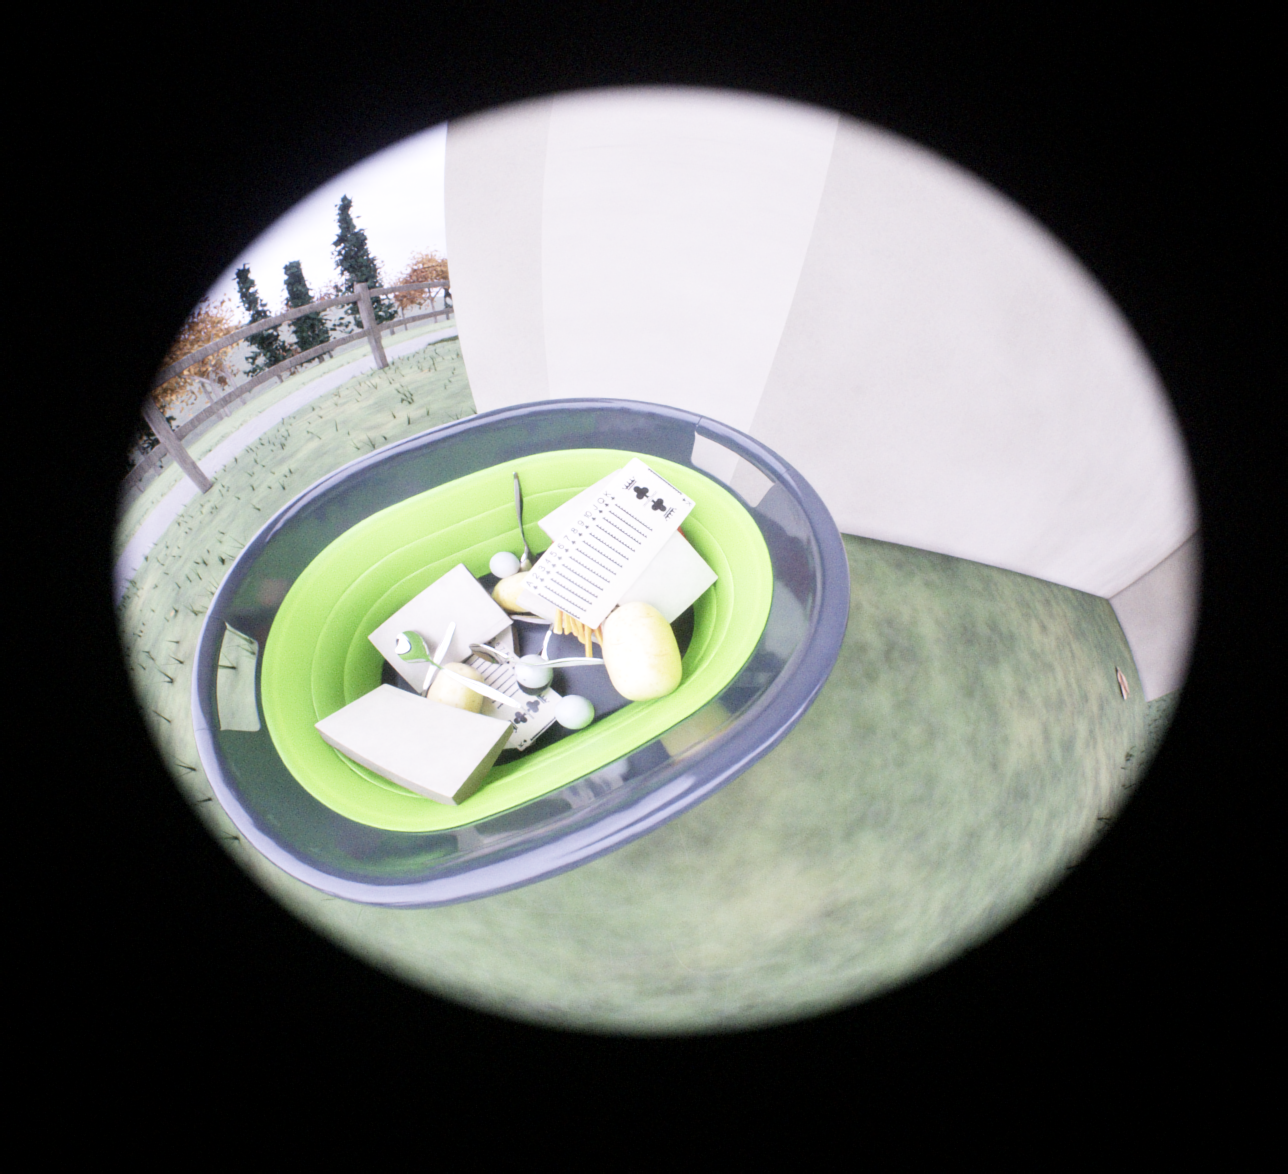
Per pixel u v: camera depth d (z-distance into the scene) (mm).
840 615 143
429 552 318
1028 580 604
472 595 321
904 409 321
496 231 148
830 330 252
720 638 266
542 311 262
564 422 313
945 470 393
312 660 177
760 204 122
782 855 207
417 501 273
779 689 122
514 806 115
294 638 163
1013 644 424
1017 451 297
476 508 325
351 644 242
